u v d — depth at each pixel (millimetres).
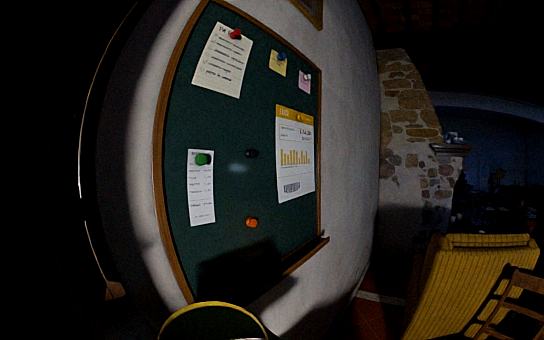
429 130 1892
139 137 145
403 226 2053
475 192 3535
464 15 892
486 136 5033
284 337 492
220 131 293
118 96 83
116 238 99
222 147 303
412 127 2002
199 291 232
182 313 112
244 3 238
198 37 179
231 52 265
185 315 119
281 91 445
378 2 1312
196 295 223
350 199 1112
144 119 147
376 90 2008
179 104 198
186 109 214
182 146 221
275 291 472
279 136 460
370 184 1684
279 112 448
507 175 4584
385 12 1498
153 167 168
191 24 144
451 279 557
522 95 1638
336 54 806
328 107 753
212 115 269
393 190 2087
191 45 174
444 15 1135
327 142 764
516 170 4251
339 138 890
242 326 201
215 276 277
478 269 487
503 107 2750
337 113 851
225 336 196
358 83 1212
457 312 518
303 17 484
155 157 170
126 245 116
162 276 171
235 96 309
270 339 123
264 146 414
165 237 184
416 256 1268
